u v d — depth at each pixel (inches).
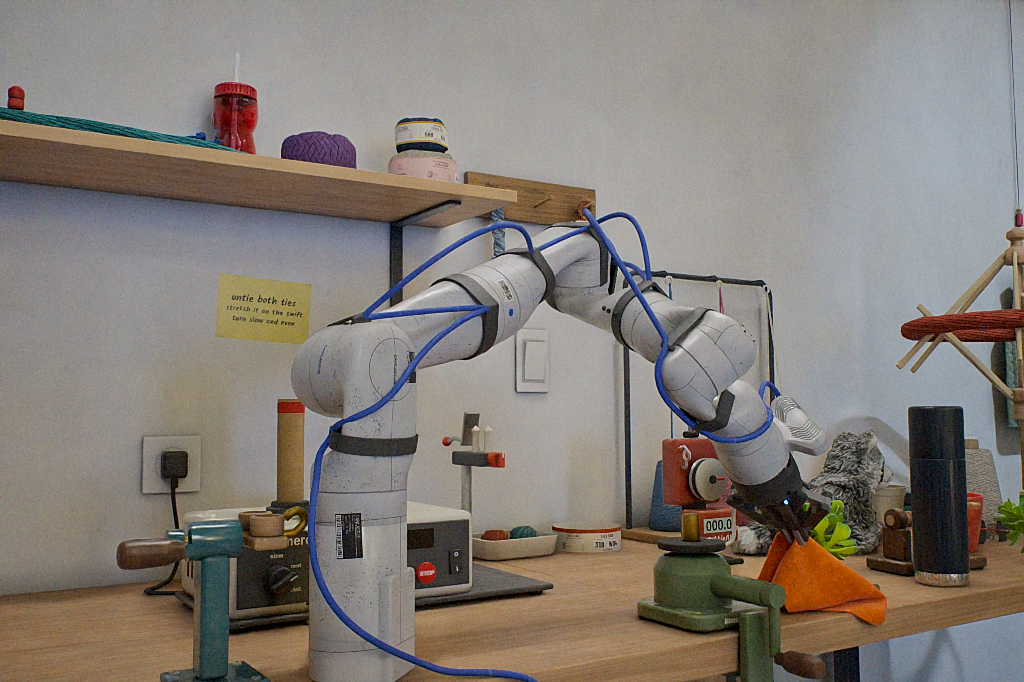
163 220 57.34
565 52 74.27
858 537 63.87
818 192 88.94
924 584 52.89
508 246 70.31
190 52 58.85
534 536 65.51
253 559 42.65
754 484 41.81
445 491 66.24
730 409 39.13
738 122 83.92
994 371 102.12
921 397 95.15
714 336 37.73
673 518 70.91
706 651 40.44
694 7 81.98
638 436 75.66
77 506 53.83
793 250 86.62
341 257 63.26
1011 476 102.53
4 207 52.85
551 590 51.87
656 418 76.76
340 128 63.82
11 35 53.60
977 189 102.63
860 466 65.20
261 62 61.21
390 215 62.72
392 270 64.84
